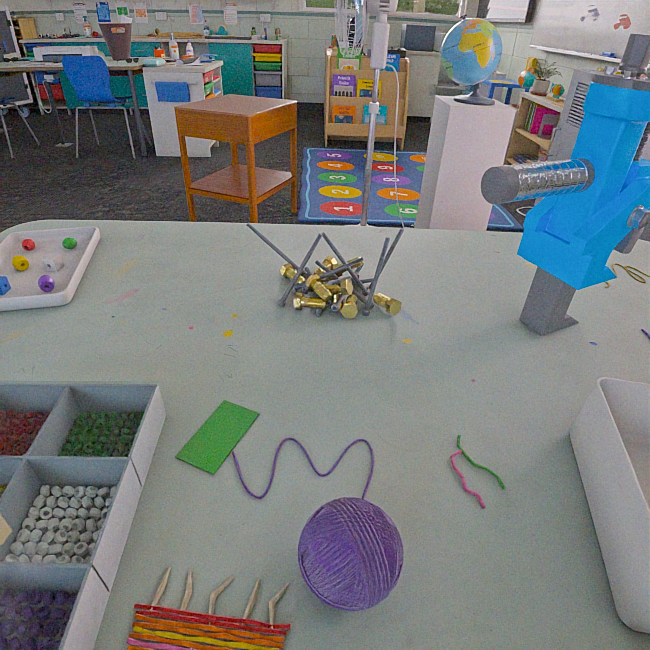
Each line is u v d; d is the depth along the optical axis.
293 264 0.618
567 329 0.545
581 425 0.375
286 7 4.777
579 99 2.137
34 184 2.915
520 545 0.315
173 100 3.243
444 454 0.381
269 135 2.113
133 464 0.323
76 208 2.574
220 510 0.330
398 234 0.531
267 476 0.357
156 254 0.667
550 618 0.274
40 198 2.699
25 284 0.576
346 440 0.390
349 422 0.408
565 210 0.458
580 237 0.432
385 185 3.093
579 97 2.244
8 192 2.779
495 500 0.345
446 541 0.316
